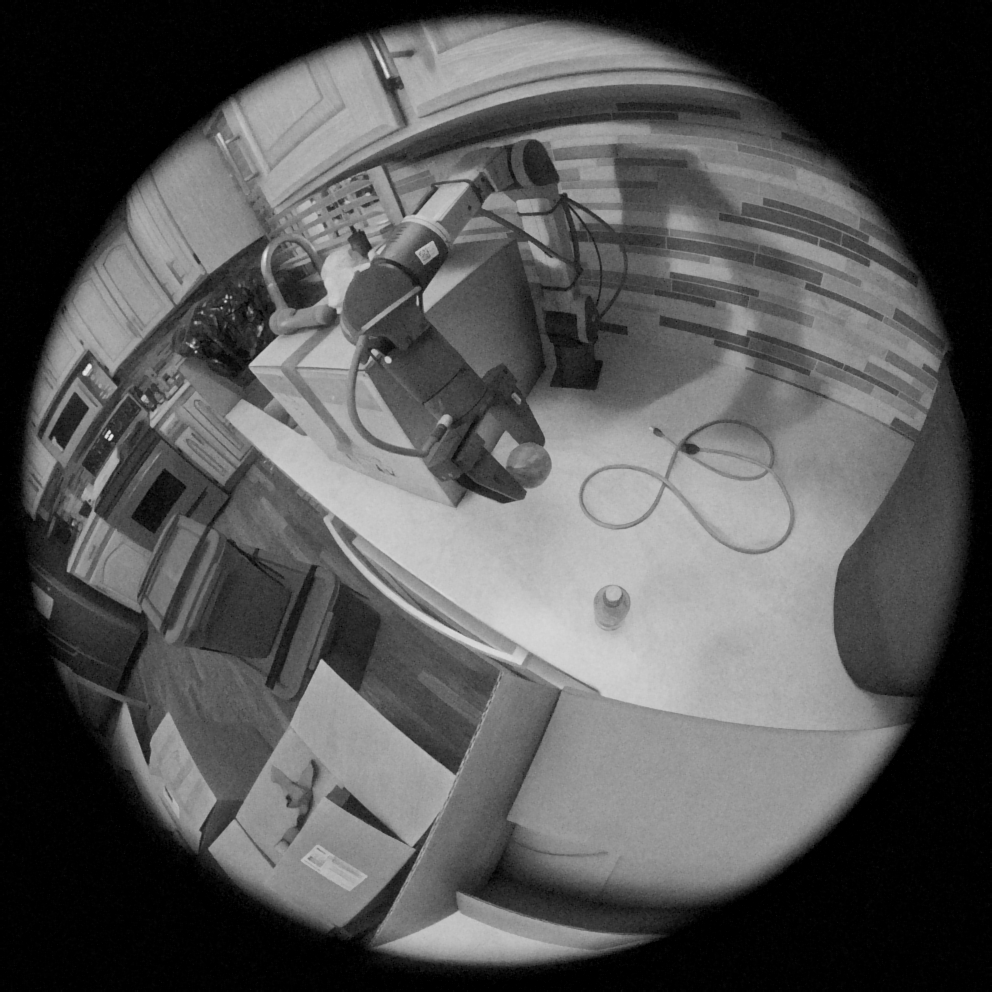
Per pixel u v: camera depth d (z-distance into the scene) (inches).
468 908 4.93
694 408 20.75
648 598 15.28
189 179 22.44
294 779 26.35
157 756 26.31
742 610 13.48
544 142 15.75
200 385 37.22
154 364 71.95
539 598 16.79
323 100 7.80
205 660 60.09
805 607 12.33
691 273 18.58
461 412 11.83
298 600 43.51
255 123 9.17
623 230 18.87
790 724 9.73
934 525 4.69
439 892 5.11
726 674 12.18
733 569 14.68
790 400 18.92
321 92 7.32
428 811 22.25
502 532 19.45
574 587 16.63
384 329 9.57
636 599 15.43
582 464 20.61
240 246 35.68
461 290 15.76
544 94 6.46
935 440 4.82
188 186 23.12
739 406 19.86
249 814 23.32
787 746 6.63
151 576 33.29
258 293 36.67
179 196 22.97
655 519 17.41
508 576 17.88
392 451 9.84
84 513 51.23
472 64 5.44
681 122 10.35
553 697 9.74
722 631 13.30
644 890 7.21
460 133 17.28
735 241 14.83
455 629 45.02
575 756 8.61
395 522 21.83
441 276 16.63
